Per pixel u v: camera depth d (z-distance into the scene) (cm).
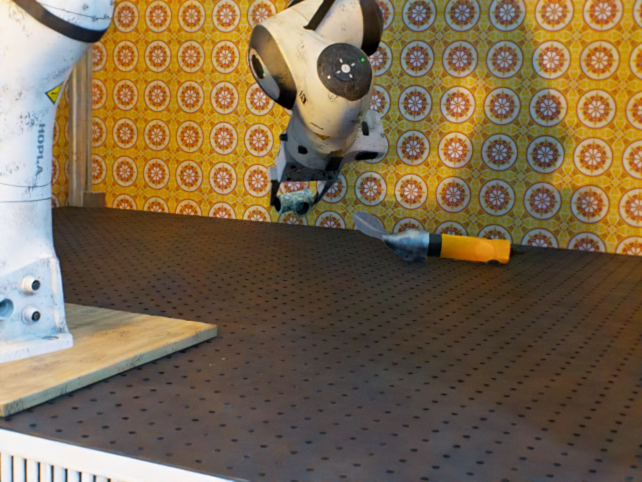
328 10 119.0
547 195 184.9
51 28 86.8
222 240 180.4
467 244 160.7
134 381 88.3
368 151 127.0
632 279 152.0
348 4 120.8
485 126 188.7
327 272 149.4
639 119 176.3
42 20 86.2
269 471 67.7
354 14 120.8
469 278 148.2
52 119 95.2
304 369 94.1
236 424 77.4
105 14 90.0
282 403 83.2
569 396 88.0
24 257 92.5
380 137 128.4
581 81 180.0
